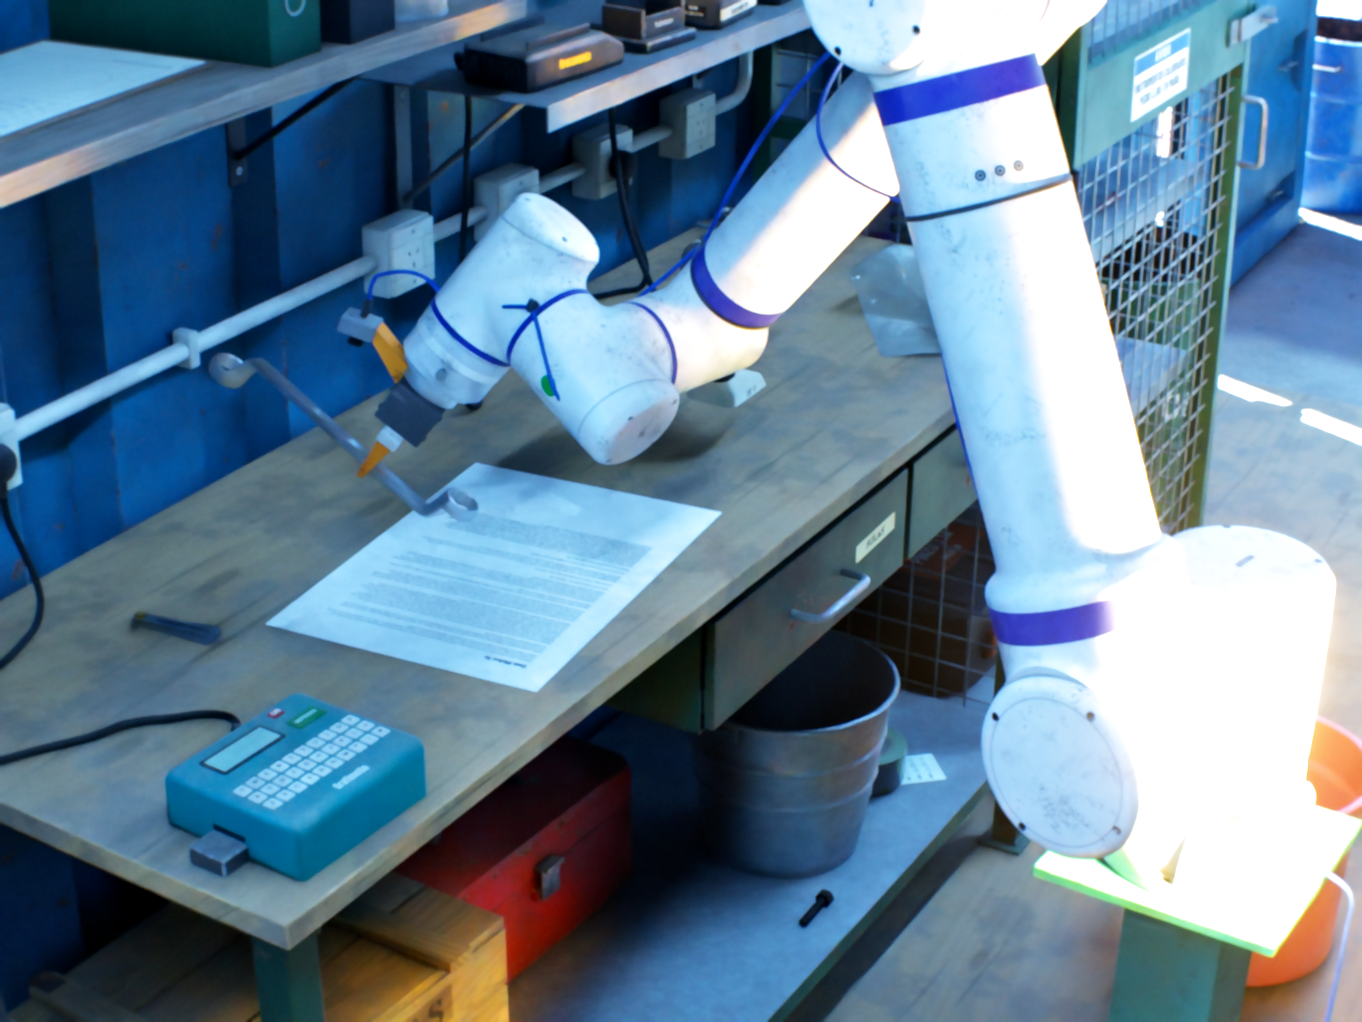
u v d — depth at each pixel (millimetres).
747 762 2897
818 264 2028
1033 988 3095
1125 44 3225
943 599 3619
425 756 1950
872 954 3172
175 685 2054
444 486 2451
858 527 2586
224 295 2459
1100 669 1683
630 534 2345
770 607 2429
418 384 2146
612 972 2808
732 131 3376
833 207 1955
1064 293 1653
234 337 2492
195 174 2367
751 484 2460
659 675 2382
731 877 3001
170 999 2306
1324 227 6223
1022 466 1677
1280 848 1878
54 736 1968
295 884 1771
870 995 3085
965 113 1623
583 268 2088
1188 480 4152
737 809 2952
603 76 2483
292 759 1836
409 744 1865
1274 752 1842
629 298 2987
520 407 2650
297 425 2573
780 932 2888
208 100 1835
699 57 2617
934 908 3273
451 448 2543
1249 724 1766
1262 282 5777
